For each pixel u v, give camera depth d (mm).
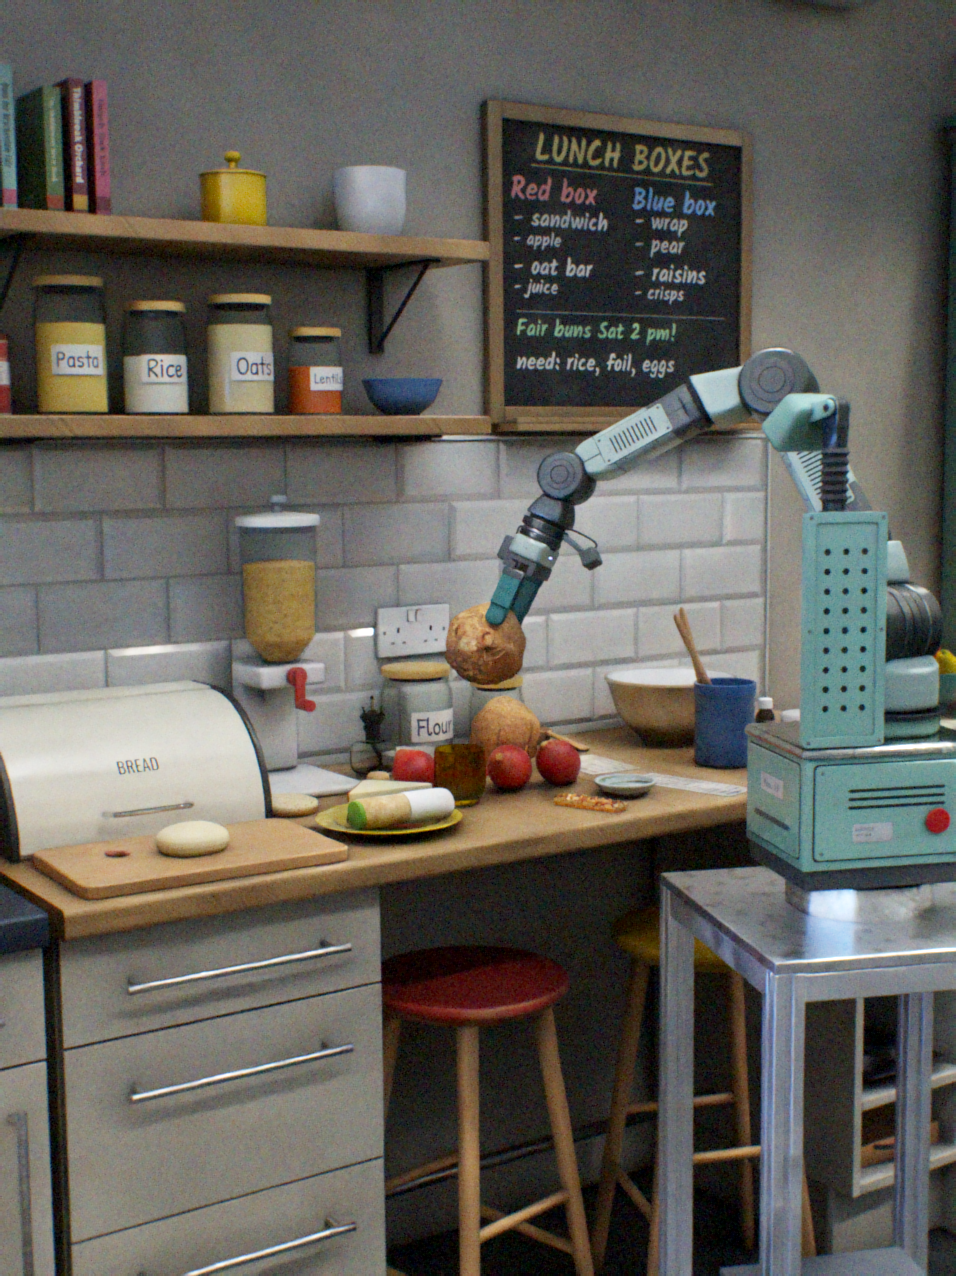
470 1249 2449
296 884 2179
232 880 2140
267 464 2775
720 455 3329
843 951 2092
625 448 2397
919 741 2194
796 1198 2091
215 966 2169
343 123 2804
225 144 2690
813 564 2118
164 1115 2148
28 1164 1985
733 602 3388
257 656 2798
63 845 2268
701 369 3274
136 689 2530
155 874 2102
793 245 3396
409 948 3033
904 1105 2574
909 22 3521
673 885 2415
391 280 2883
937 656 3382
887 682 2206
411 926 3031
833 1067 2945
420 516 2952
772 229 3360
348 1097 2302
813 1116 2995
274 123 2734
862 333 3529
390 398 2737
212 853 2206
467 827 2422
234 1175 2214
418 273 2912
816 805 2158
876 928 2189
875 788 2173
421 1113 3082
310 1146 2275
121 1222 2129
